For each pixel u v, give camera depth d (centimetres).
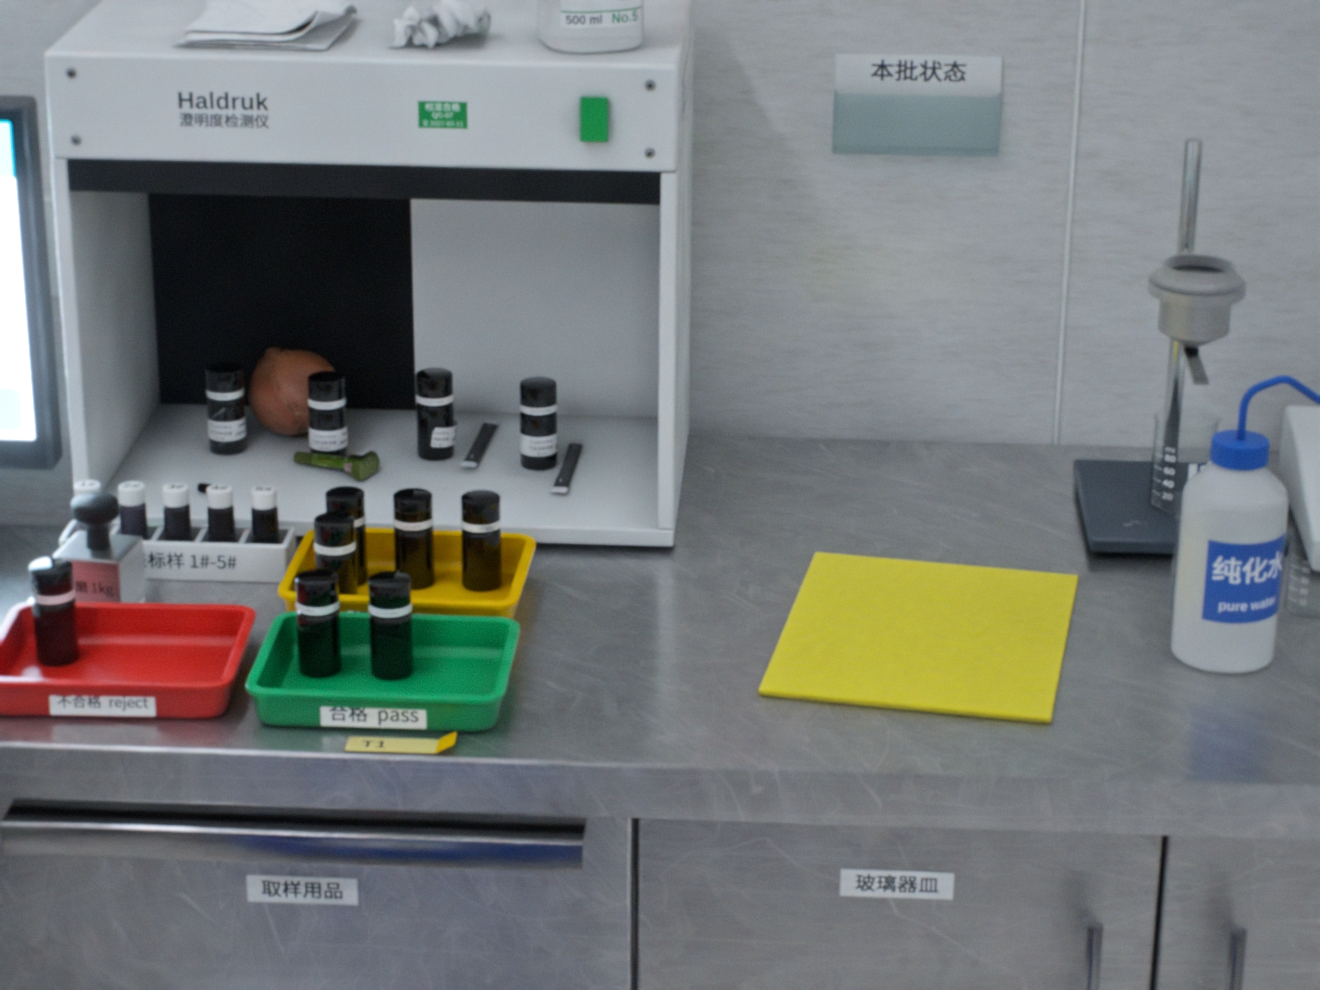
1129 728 195.5
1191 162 225.3
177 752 191.5
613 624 210.5
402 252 240.9
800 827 193.3
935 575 218.0
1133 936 195.0
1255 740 194.0
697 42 238.1
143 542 216.3
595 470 233.4
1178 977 195.9
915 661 203.8
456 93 210.2
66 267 216.7
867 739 193.6
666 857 194.7
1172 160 239.7
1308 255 242.0
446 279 241.5
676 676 202.5
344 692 192.8
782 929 196.2
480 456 235.1
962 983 197.0
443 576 217.3
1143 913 194.3
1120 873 193.3
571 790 191.0
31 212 232.0
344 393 233.0
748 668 203.8
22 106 228.9
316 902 197.4
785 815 190.8
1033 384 247.4
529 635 208.6
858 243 243.6
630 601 214.4
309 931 198.3
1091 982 191.4
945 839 193.0
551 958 198.1
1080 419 248.5
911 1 235.9
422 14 210.8
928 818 190.3
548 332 242.7
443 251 240.6
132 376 236.6
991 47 236.9
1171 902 193.8
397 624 199.0
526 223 239.3
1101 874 193.4
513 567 218.5
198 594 214.9
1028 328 245.6
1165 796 188.7
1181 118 238.3
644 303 241.3
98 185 214.2
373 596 198.6
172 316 244.1
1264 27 235.2
